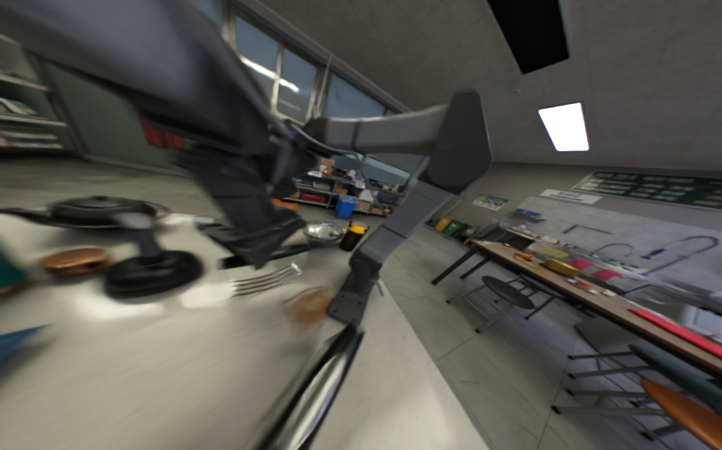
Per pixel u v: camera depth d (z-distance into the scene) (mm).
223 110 90
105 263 220
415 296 1243
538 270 981
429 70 1622
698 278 1663
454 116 148
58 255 199
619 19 851
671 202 1856
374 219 3103
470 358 878
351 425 155
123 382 139
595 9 843
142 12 52
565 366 1034
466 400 682
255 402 151
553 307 1817
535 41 1057
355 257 280
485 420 636
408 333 273
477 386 750
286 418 95
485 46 1211
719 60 884
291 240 440
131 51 54
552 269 1135
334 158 2818
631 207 2072
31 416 114
